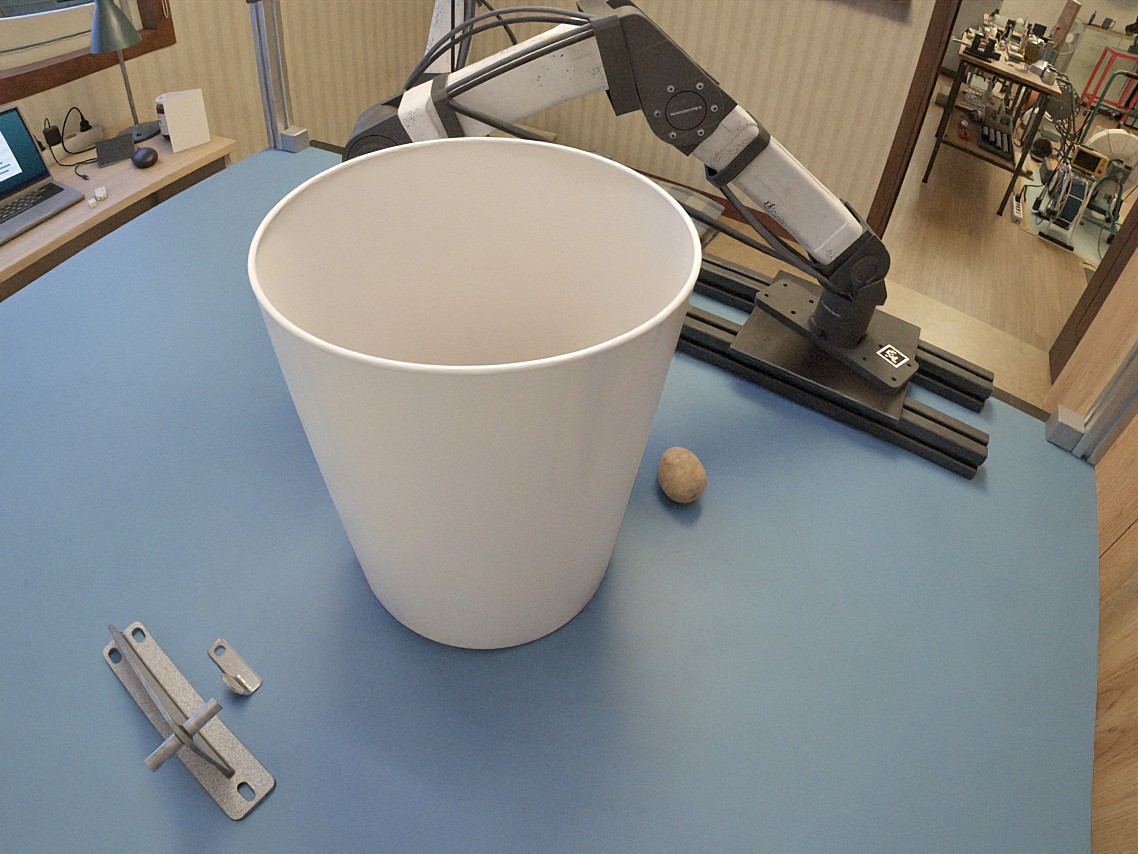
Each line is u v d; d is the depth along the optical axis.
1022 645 0.525
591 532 0.424
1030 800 0.424
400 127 0.492
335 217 0.423
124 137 1.425
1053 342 2.435
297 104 2.263
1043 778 0.436
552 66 0.478
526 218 0.485
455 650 0.503
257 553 0.545
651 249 0.433
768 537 0.598
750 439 0.683
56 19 1.443
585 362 0.291
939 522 0.622
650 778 0.443
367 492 0.361
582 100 2.825
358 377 0.285
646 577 0.561
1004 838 0.404
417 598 0.447
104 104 1.583
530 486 0.345
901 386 0.686
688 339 0.763
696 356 0.764
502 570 0.406
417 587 0.432
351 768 0.429
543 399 0.297
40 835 0.355
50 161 1.432
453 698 0.475
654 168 2.867
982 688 0.496
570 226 0.478
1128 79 5.767
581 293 0.508
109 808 0.376
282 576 0.532
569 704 0.479
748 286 0.812
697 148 0.532
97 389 0.665
